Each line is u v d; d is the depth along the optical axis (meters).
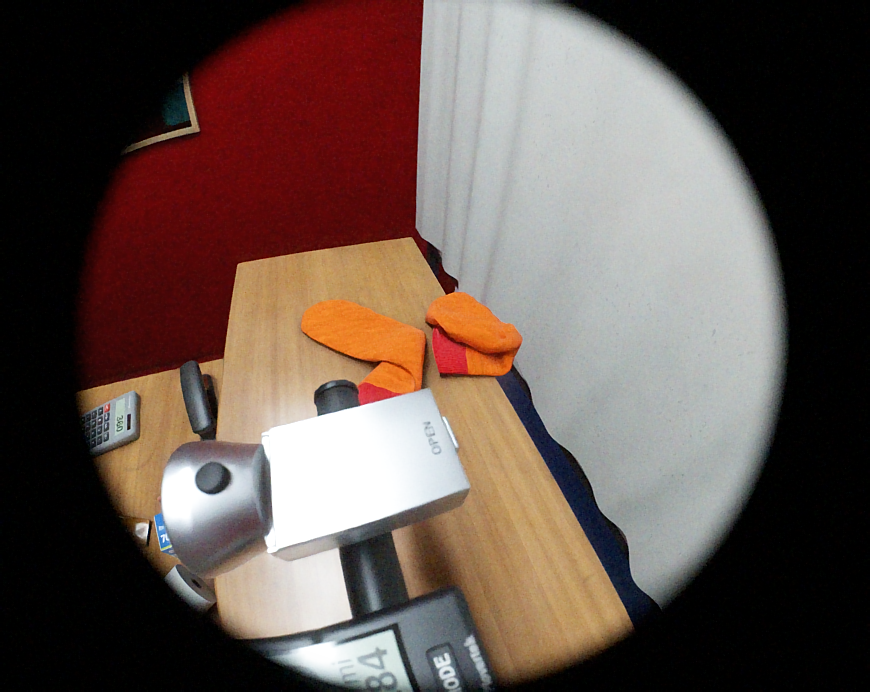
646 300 0.371
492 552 0.226
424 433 0.104
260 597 0.194
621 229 0.383
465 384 0.333
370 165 1.326
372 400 0.289
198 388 0.474
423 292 0.438
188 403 0.457
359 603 0.097
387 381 0.306
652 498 0.421
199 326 1.579
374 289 0.437
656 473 0.402
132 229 1.132
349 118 1.166
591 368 0.486
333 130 1.178
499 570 0.218
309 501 0.087
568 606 0.200
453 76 0.711
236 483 0.080
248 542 0.078
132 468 0.423
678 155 0.287
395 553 0.114
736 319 0.277
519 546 0.229
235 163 1.133
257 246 1.403
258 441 0.277
